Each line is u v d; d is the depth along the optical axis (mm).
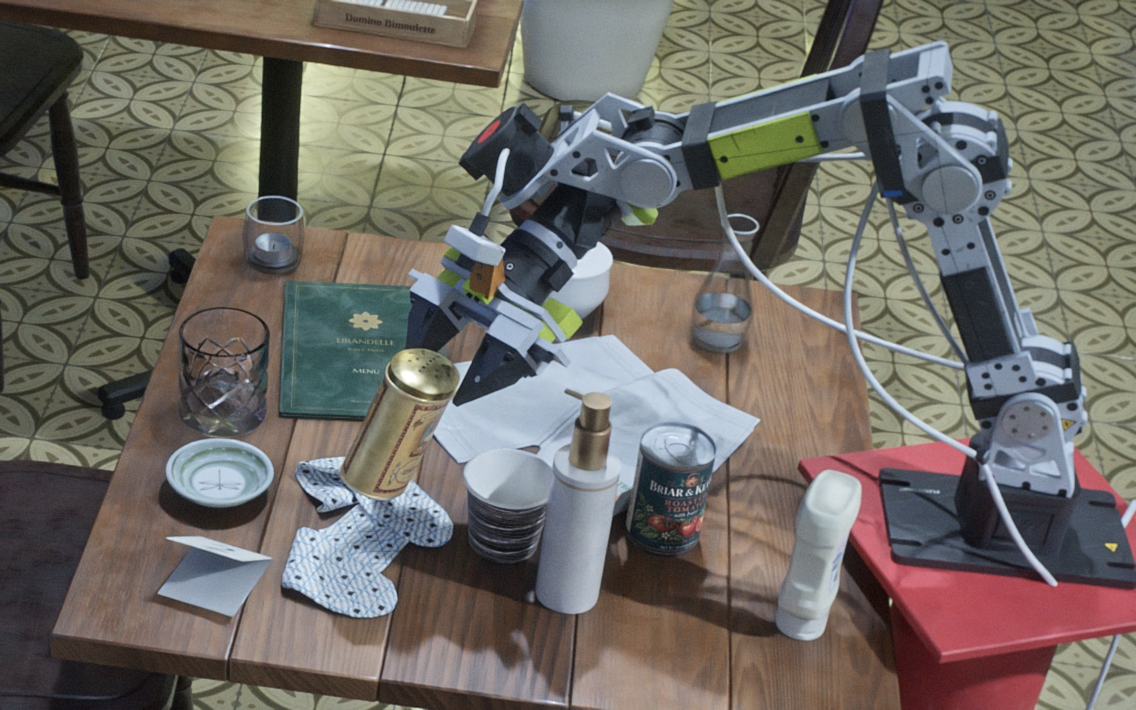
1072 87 4321
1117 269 3731
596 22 3977
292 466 1899
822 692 1694
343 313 2099
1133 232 3843
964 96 4259
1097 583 1764
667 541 1812
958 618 1721
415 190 3821
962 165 1590
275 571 1779
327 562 1773
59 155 3338
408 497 1865
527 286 1716
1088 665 2862
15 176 3422
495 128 1716
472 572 1792
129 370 3305
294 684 1693
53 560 2232
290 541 1812
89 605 1730
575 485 1672
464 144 3974
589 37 4003
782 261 2865
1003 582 1763
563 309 1701
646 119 1684
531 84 4174
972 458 1782
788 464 1944
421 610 1748
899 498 1833
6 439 3141
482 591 1773
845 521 1653
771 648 1734
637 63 4084
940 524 1806
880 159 1601
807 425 1997
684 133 1660
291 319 2085
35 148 3869
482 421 1969
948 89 1572
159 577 1764
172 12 2656
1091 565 1772
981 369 1689
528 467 1819
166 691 2087
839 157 1697
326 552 1779
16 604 2172
